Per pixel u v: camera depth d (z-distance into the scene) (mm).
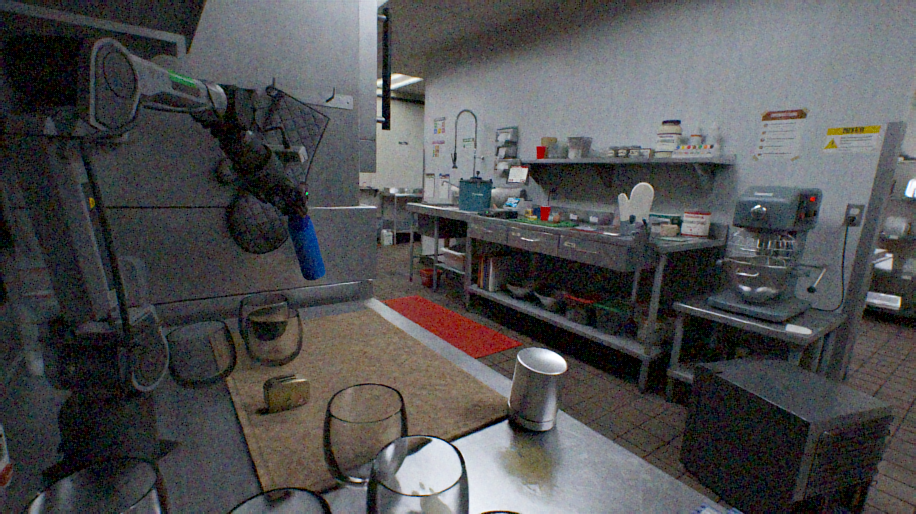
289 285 1023
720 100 2667
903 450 2052
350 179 1063
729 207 2677
